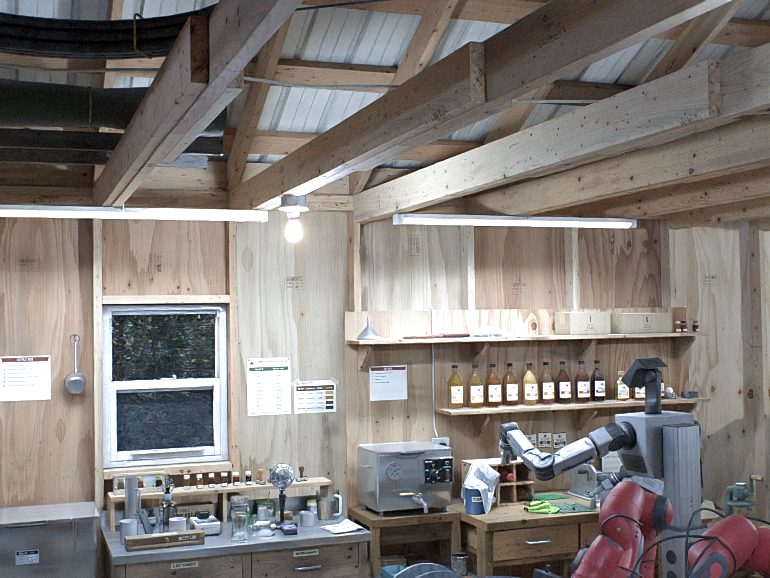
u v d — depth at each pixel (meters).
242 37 1.739
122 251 4.718
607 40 1.799
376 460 4.658
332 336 5.059
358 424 4.985
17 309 4.550
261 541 4.207
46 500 4.566
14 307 4.546
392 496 4.673
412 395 5.089
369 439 5.002
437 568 3.183
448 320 5.171
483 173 3.622
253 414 4.906
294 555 4.258
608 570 2.600
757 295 5.902
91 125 3.239
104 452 4.644
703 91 2.463
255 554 4.201
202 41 2.038
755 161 3.200
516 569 5.369
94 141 3.589
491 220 4.732
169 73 2.297
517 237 5.438
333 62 4.381
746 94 2.374
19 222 4.565
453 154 5.108
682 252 5.803
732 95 2.420
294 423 4.976
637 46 4.645
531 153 3.285
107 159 3.925
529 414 5.314
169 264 4.791
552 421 5.360
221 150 3.733
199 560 4.120
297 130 4.771
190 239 4.830
